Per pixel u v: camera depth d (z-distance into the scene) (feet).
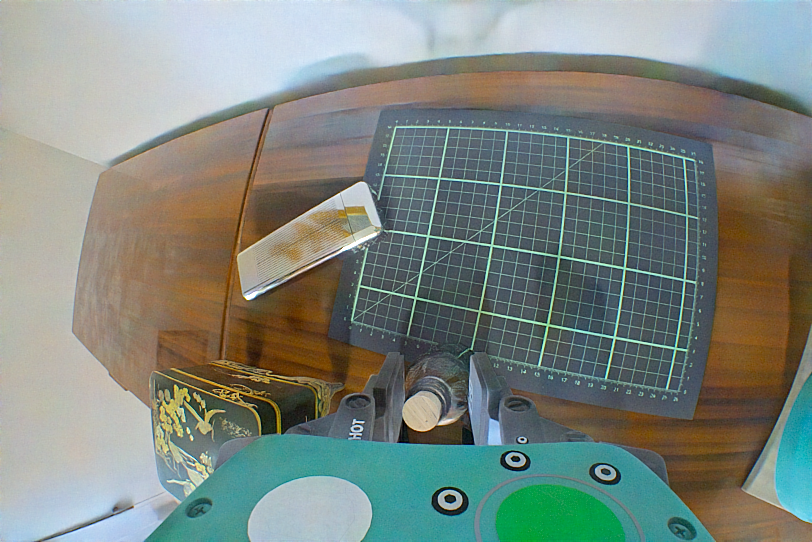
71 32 0.549
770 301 0.402
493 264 0.659
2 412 1.063
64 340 1.683
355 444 0.197
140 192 1.361
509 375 0.611
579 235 0.598
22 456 1.133
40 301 1.487
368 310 0.749
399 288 0.729
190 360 0.992
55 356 1.592
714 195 0.481
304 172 0.902
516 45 0.720
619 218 0.569
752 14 0.284
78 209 1.762
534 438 0.216
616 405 0.518
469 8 0.623
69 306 1.740
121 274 1.324
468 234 0.688
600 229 0.582
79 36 0.582
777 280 0.397
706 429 0.428
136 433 2.293
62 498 1.364
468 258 0.680
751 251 0.437
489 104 0.721
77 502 1.492
